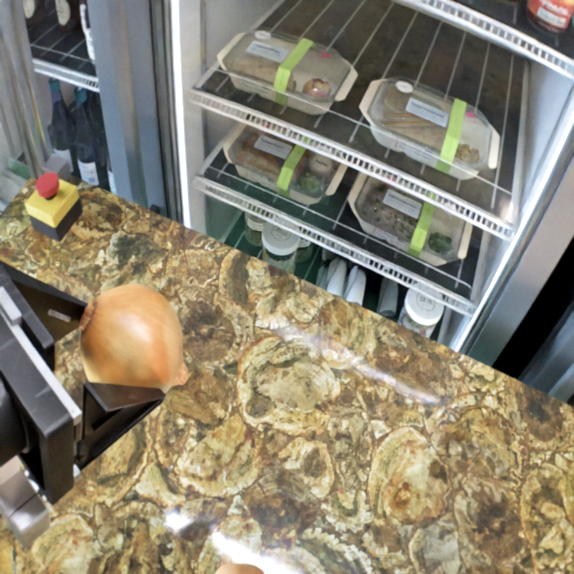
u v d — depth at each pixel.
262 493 0.614
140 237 0.807
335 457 0.647
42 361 0.248
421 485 0.635
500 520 0.613
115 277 0.762
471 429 0.682
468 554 0.587
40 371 0.244
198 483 0.612
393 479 0.637
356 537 0.593
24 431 0.245
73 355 0.685
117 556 0.551
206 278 0.776
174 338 0.348
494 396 0.712
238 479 0.620
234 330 0.733
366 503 0.617
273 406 0.678
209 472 0.621
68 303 0.333
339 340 0.741
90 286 0.749
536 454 0.666
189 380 0.685
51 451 0.233
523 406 0.707
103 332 0.325
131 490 0.597
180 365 0.365
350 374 0.713
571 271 0.824
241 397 0.680
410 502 0.621
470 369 0.733
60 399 0.239
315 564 0.572
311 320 0.754
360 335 0.748
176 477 0.613
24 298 0.290
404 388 0.708
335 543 0.588
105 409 0.246
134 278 0.764
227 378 0.693
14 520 0.263
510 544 0.595
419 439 0.669
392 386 0.709
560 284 0.868
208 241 0.814
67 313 0.338
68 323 0.346
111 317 0.328
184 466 0.622
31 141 0.784
